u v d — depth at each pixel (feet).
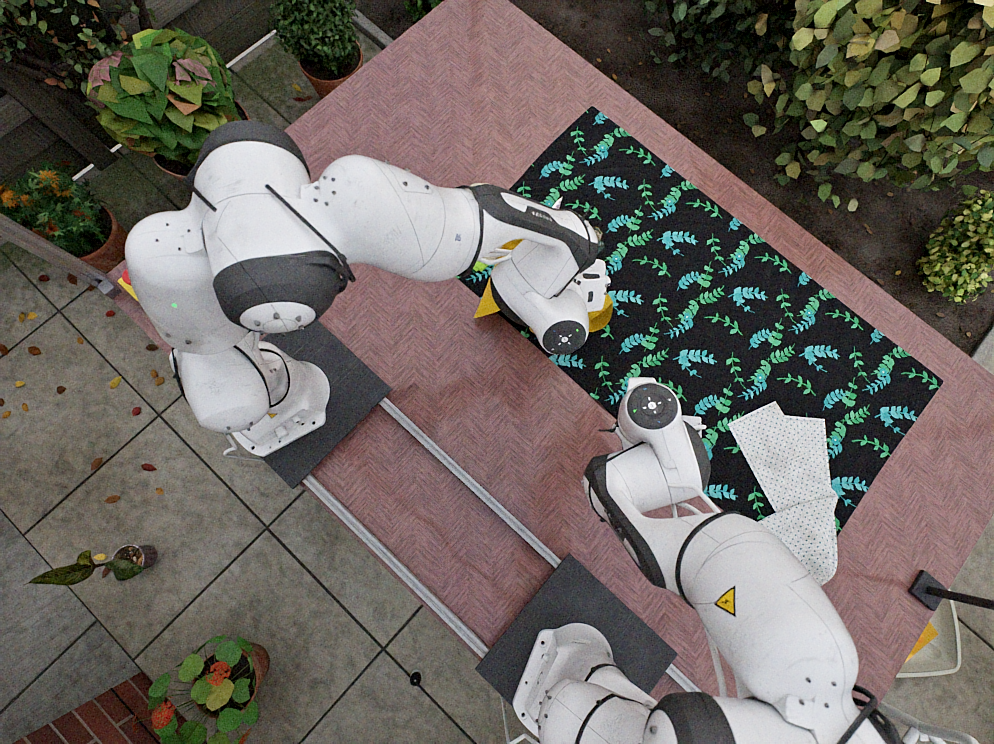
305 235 1.487
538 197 4.023
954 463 3.703
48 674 5.343
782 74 7.596
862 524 3.562
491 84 4.251
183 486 5.855
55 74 5.310
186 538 5.728
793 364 3.811
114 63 4.873
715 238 4.025
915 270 6.939
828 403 3.755
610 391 3.651
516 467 3.523
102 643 5.439
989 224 6.052
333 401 3.473
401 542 3.366
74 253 5.669
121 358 6.158
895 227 7.077
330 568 5.736
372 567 5.764
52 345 6.149
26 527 5.663
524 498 3.477
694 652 3.308
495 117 4.178
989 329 6.760
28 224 5.230
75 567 4.783
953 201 7.212
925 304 6.830
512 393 3.644
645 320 3.829
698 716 1.187
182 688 5.382
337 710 5.412
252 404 2.270
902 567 3.508
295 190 1.538
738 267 3.974
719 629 1.378
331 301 1.601
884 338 3.903
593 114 4.234
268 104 7.106
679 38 7.187
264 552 5.743
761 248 4.025
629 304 3.852
